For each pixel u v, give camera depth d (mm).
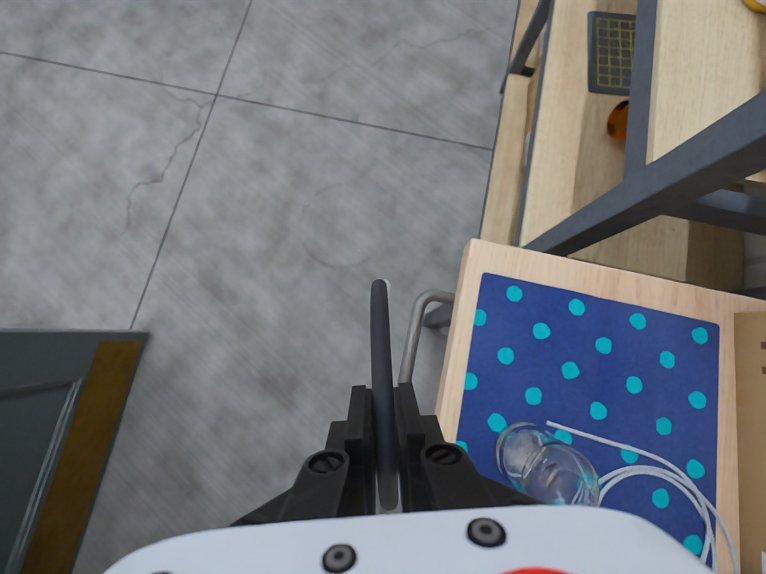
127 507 1158
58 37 1544
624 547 59
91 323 1283
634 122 446
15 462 883
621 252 779
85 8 1577
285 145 1434
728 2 438
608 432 374
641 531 63
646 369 388
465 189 1394
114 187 1395
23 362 843
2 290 1309
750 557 346
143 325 1282
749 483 358
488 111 1468
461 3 1583
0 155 1424
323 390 1235
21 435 886
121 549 1133
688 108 406
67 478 1028
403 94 1485
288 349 1265
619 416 377
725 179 328
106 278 1318
